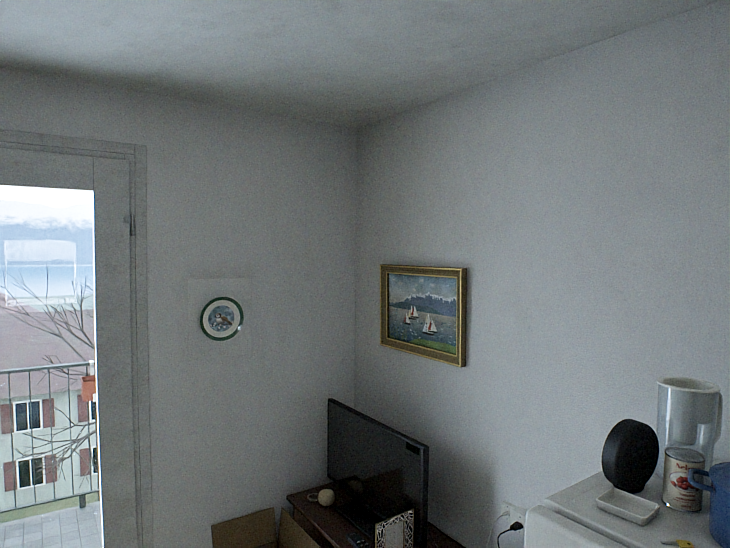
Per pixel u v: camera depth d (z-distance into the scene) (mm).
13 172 1704
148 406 2023
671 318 1302
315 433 2510
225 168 2179
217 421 2209
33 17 1315
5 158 1688
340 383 2584
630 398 1398
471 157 1901
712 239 1215
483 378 1871
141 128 1970
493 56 1590
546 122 1616
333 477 2377
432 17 1328
